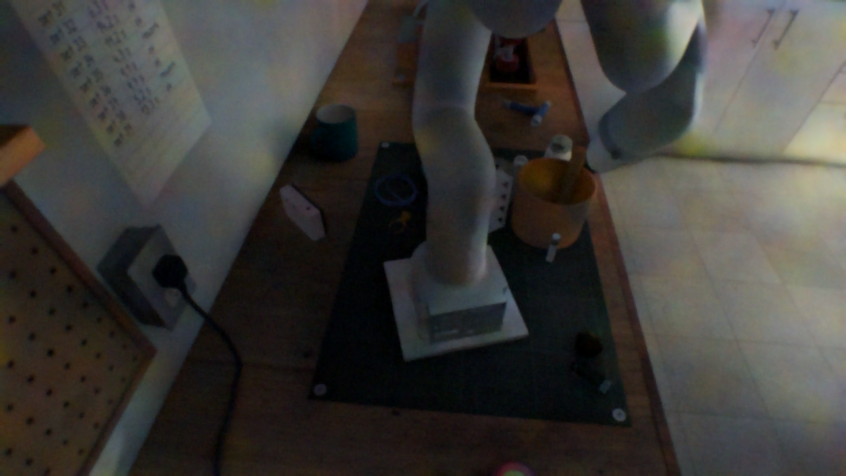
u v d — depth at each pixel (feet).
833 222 7.111
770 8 6.172
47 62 1.292
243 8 2.410
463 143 1.614
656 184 7.710
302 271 2.461
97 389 1.480
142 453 1.798
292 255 2.540
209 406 1.936
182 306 1.821
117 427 1.686
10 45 1.180
